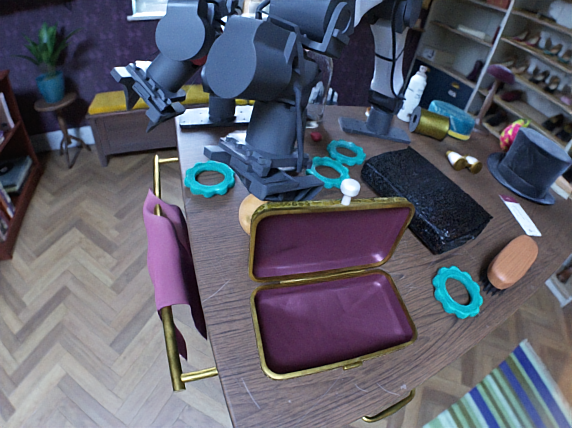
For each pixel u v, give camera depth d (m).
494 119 1.883
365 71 2.452
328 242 0.318
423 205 0.413
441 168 0.630
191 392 0.905
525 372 1.027
